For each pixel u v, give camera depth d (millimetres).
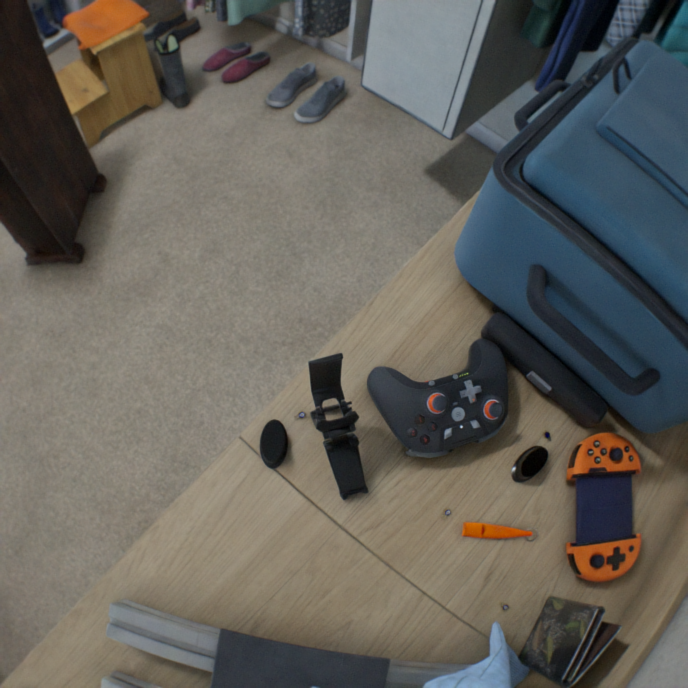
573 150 393
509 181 404
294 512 472
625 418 504
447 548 468
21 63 925
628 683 343
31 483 1260
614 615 441
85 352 1431
